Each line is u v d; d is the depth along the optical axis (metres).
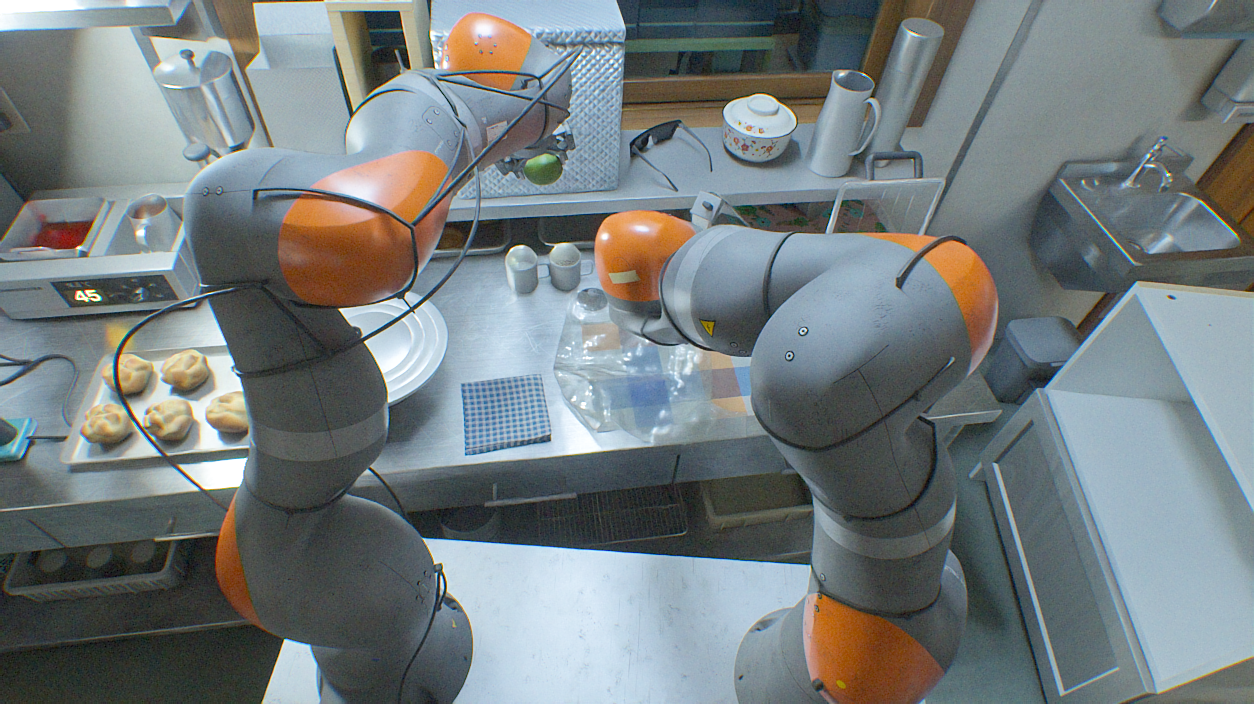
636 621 1.146
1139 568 1.499
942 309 0.507
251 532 0.717
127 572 1.663
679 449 1.241
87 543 1.237
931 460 0.610
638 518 1.830
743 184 1.469
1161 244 1.909
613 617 1.148
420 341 1.223
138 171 1.477
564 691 1.071
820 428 0.511
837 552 0.683
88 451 1.153
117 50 1.281
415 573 0.790
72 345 1.295
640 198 1.422
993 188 1.890
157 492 1.114
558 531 1.795
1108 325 1.613
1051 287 2.278
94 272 1.263
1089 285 1.825
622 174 1.470
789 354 0.513
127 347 1.299
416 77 0.739
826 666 0.736
